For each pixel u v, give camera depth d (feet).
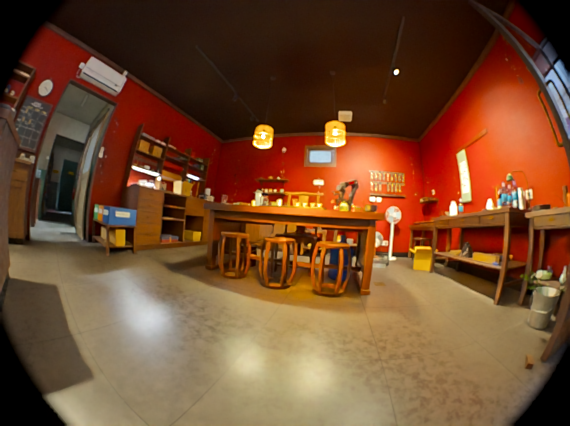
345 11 3.141
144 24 2.490
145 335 1.568
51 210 7.106
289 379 1.456
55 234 3.156
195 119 10.948
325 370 1.620
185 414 0.639
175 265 5.309
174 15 2.719
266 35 4.596
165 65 5.274
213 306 3.136
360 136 11.942
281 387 1.311
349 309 3.502
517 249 2.234
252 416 0.841
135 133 6.637
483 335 1.229
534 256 1.389
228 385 1.222
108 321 1.386
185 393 0.910
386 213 10.367
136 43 3.232
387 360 1.635
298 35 4.569
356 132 11.850
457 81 4.212
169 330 1.927
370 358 1.760
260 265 5.189
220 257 5.585
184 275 4.570
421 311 2.903
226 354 1.781
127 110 5.698
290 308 3.539
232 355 1.787
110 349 0.927
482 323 1.552
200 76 6.674
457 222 4.464
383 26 3.335
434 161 8.700
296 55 5.679
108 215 4.140
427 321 2.421
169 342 1.655
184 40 4.150
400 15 2.571
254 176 13.731
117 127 5.421
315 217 5.003
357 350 2.000
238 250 5.152
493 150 3.437
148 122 7.306
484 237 4.173
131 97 5.646
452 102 5.504
